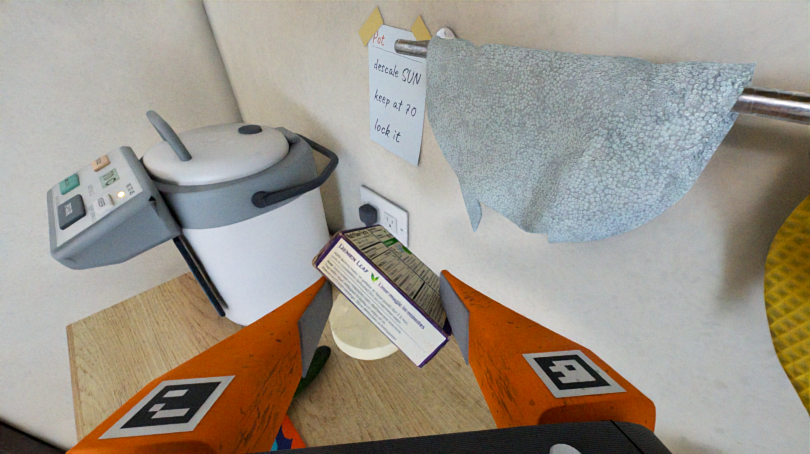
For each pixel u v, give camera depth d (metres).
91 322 0.514
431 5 0.291
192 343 0.487
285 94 0.598
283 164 0.399
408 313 0.162
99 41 0.616
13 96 0.572
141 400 0.071
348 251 0.166
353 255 0.166
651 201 0.212
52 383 0.824
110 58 0.637
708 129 0.144
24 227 0.658
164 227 0.335
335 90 0.468
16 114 0.584
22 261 0.679
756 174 0.185
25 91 0.579
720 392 0.255
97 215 0.304
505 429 0.058
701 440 0.286
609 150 0.163
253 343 0.097
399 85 0.365
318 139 0.580
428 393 0.432
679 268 0.237
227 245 0.386
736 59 0.171
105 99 0.658
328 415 0.407
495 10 0.251
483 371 0.106
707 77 0.140
